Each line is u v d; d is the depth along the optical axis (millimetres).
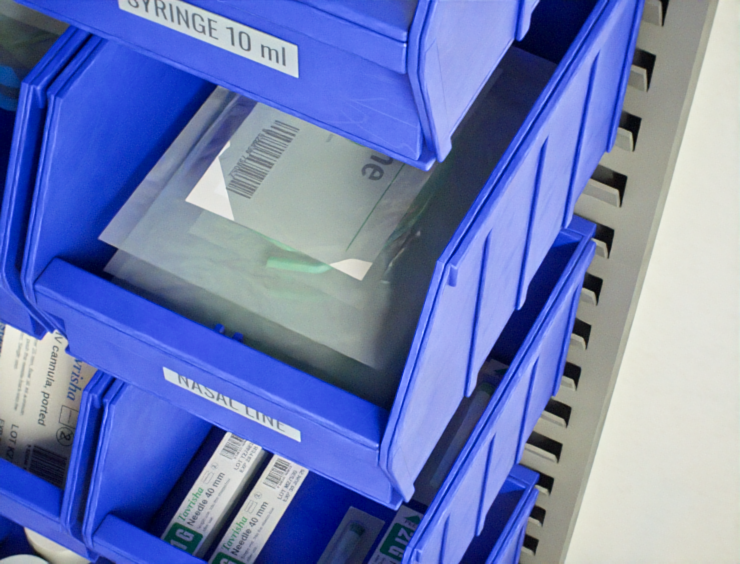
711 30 670
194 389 608
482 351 631
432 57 403
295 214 593
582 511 1004
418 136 441
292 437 600
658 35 660
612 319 813
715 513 937
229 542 794
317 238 588
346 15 400
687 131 722
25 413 795
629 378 880
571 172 648
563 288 741
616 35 618
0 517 1027
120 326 574
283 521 811
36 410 792
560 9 655
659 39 661
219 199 598
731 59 679
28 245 576
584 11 650
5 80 662
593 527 1012
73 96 553
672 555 994
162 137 634
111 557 746
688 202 756
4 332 807
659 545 992
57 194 573
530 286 800
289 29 432
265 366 566
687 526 962
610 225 761
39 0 475
